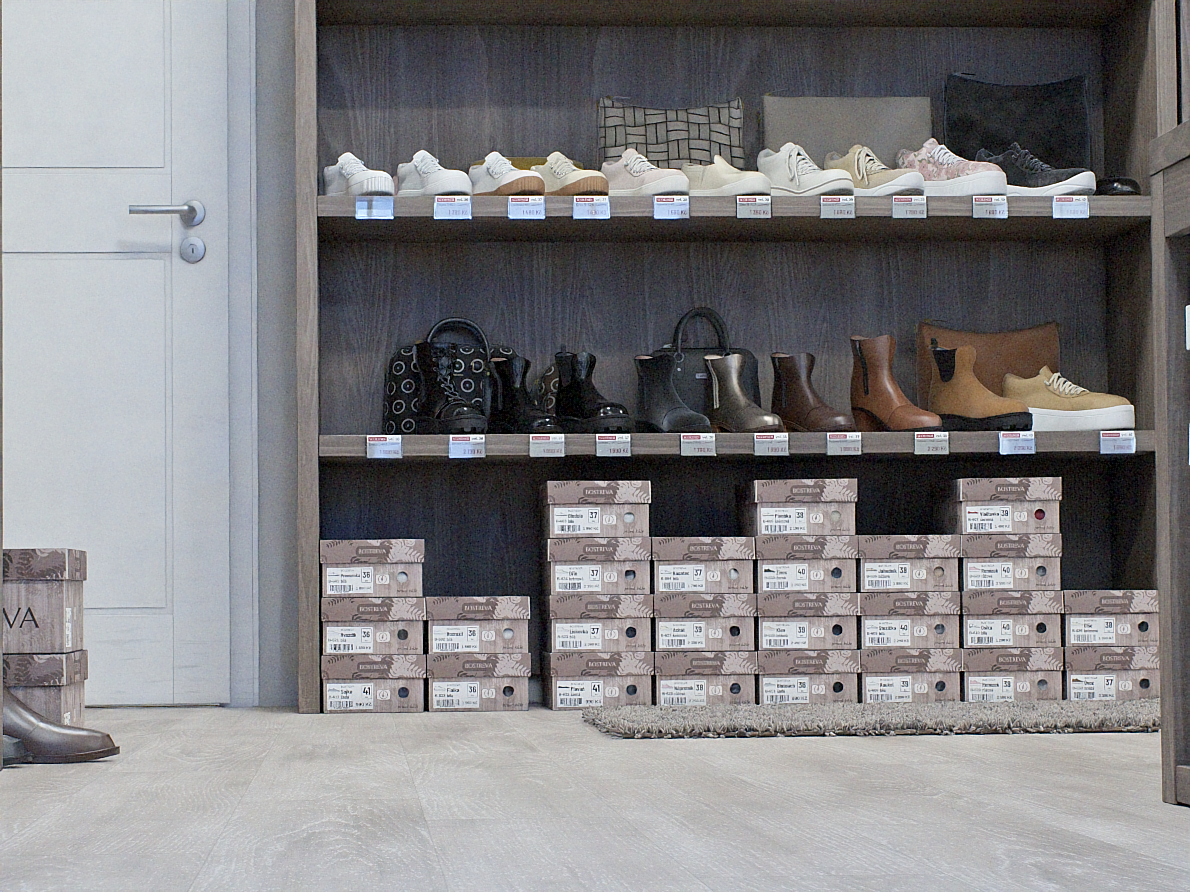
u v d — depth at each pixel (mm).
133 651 6245
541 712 5790
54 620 4241
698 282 6369
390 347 6313
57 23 6295
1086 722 4719
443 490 6307
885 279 6400
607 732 4819
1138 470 6180
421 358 6067
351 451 5870
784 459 6205
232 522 6289
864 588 5935
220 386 6284
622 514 5905
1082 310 6429
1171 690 3108
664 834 2782
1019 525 5964
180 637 6253
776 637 5917
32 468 6248
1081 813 2998
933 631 5941
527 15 6255
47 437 6253
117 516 6256
